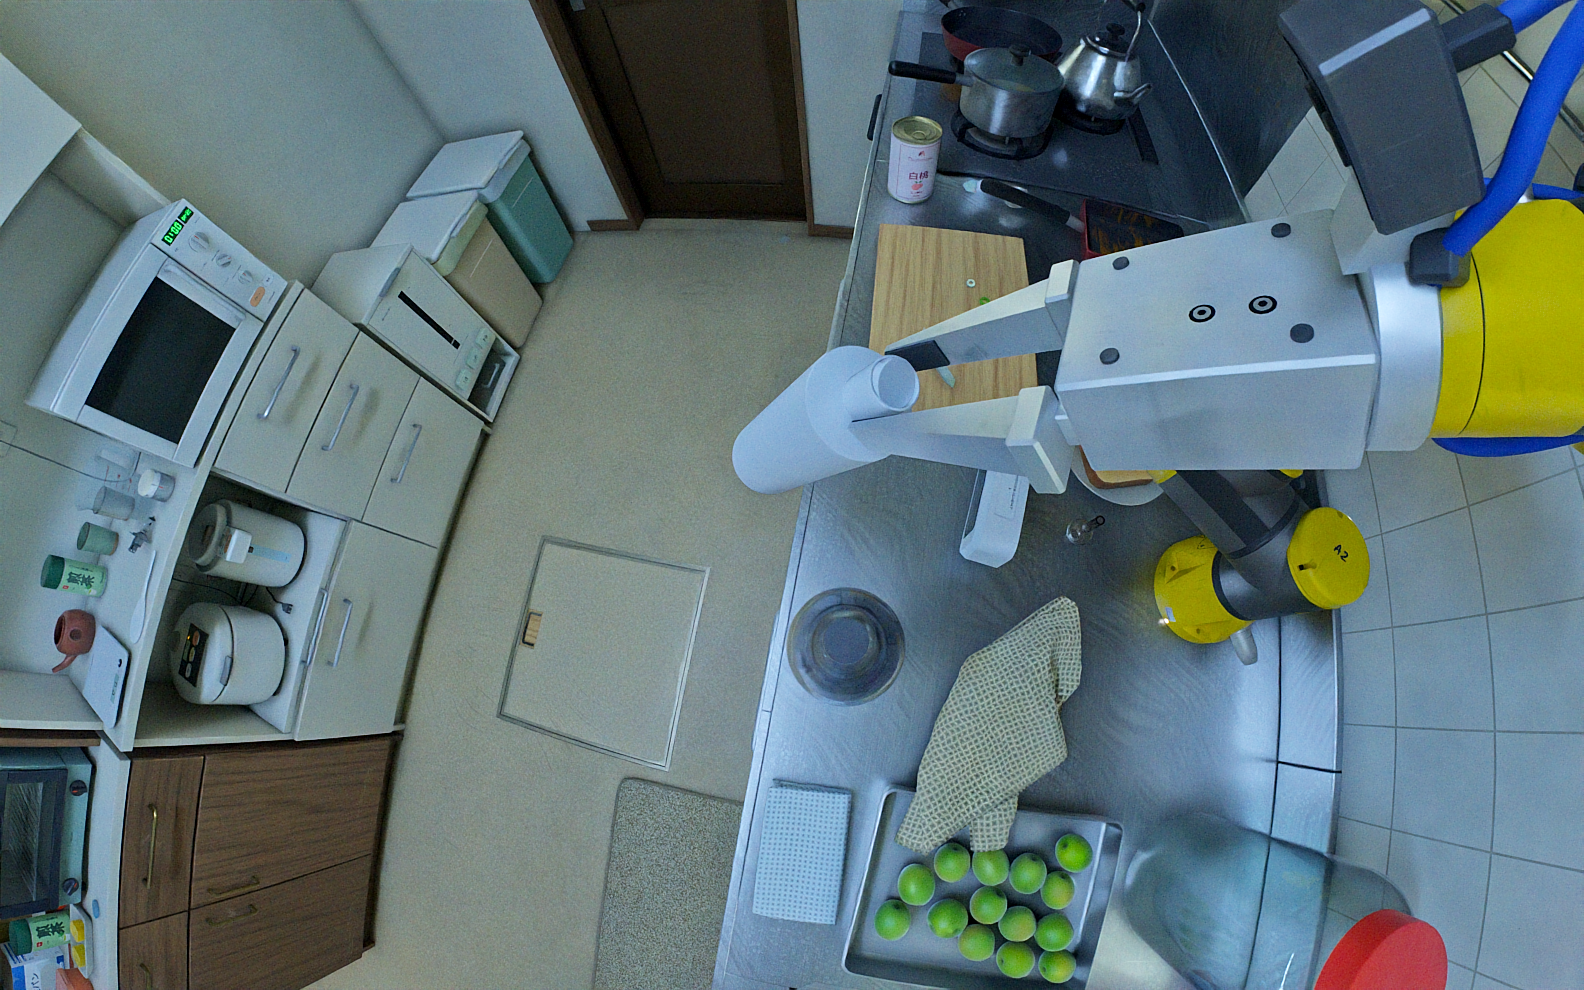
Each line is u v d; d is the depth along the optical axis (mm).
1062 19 887
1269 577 348
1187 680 474
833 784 469
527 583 1426
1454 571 275
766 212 1841
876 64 1119
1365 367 81
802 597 531
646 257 1819
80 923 334
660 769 1241
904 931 387
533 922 1101
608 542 1454
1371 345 79
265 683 841
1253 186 570
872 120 888
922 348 234
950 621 514
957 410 185
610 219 1832
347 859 1000
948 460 202
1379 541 364
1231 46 565
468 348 1422
